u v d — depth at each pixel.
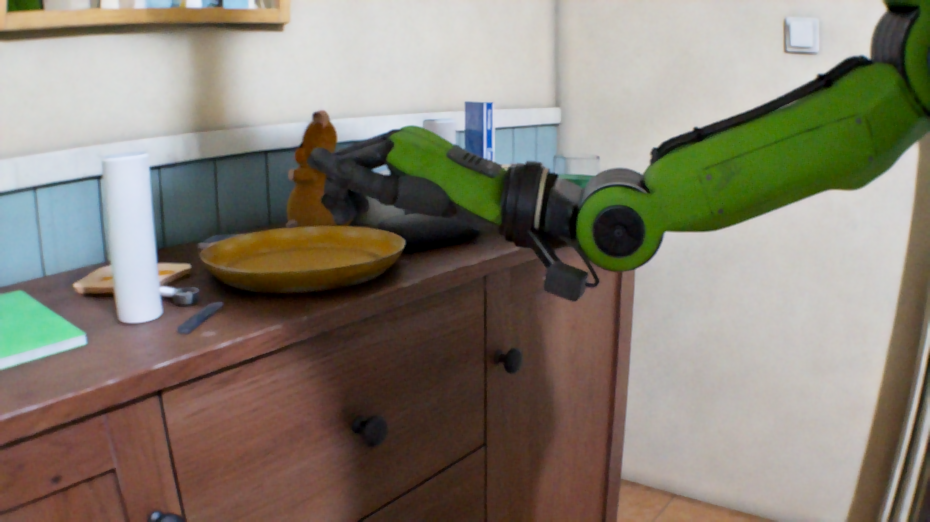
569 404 1.172
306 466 0.704
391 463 0.813
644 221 0.504
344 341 0.727
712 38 1.516
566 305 1.113
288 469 0.684
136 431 0.537
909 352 1.373
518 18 1.614
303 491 0.704
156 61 0.919
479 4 1.491
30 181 0.775
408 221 0.924
